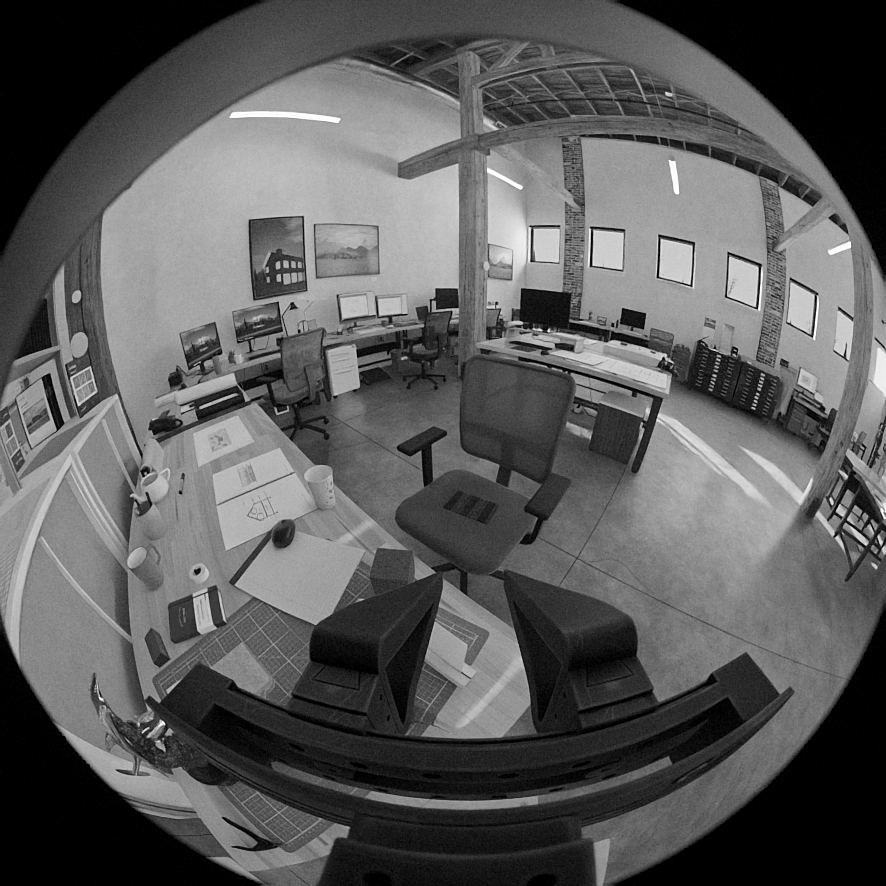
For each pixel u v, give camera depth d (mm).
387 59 1728
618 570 1341
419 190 3794
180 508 717
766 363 3233
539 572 1400
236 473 884
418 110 2835
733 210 2362
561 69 1112
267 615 470
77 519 340
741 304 3287
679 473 2078
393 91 2335
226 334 2822
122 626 342
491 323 4318
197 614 412
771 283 2450
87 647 149
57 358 486
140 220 1315
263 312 2826
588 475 2130
